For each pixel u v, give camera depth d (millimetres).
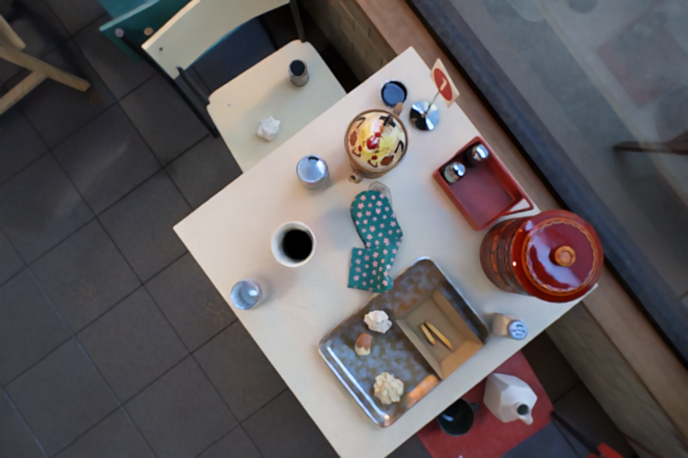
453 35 1186
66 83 1696
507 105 1174
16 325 1734
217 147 1777
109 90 1795
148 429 1709
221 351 1727
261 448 1705
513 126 1171
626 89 1792
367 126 849
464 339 997
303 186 994
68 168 1772
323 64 1332
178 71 1132
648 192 1766
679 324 1139
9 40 1477
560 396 1720
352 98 1035
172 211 1761
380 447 985
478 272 1009
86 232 1756
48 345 1728
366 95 1035
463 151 1023
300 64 1252
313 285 1008
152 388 1718
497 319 974
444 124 1031
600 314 1166
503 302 1005
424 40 1212
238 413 1712
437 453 1261
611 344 1178
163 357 1726
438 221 1017
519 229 819
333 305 1005
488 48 1802
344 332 1000
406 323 996
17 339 1730
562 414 1713
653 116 1785
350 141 868
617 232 1204
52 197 1764
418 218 1017
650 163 1773
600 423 1710
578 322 1357
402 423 989
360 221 1012
